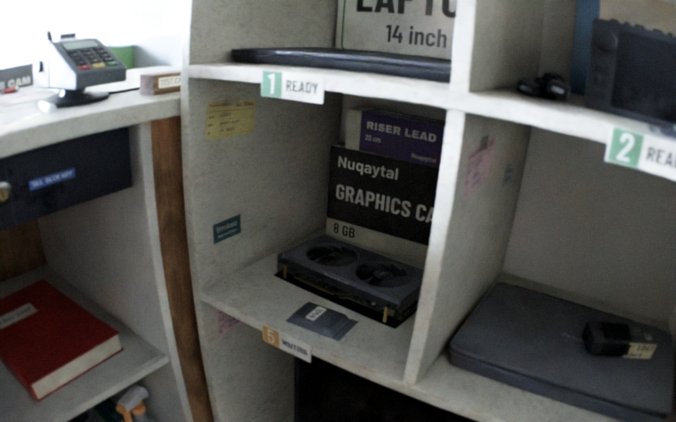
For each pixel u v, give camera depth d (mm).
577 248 770
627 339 539
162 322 757
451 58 716
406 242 893
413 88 439
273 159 814
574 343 592
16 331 715
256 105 737
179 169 701
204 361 819
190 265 734
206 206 709
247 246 821
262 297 745
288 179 868
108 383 696
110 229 759
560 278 805
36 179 489
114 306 858
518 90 465
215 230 739
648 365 530
